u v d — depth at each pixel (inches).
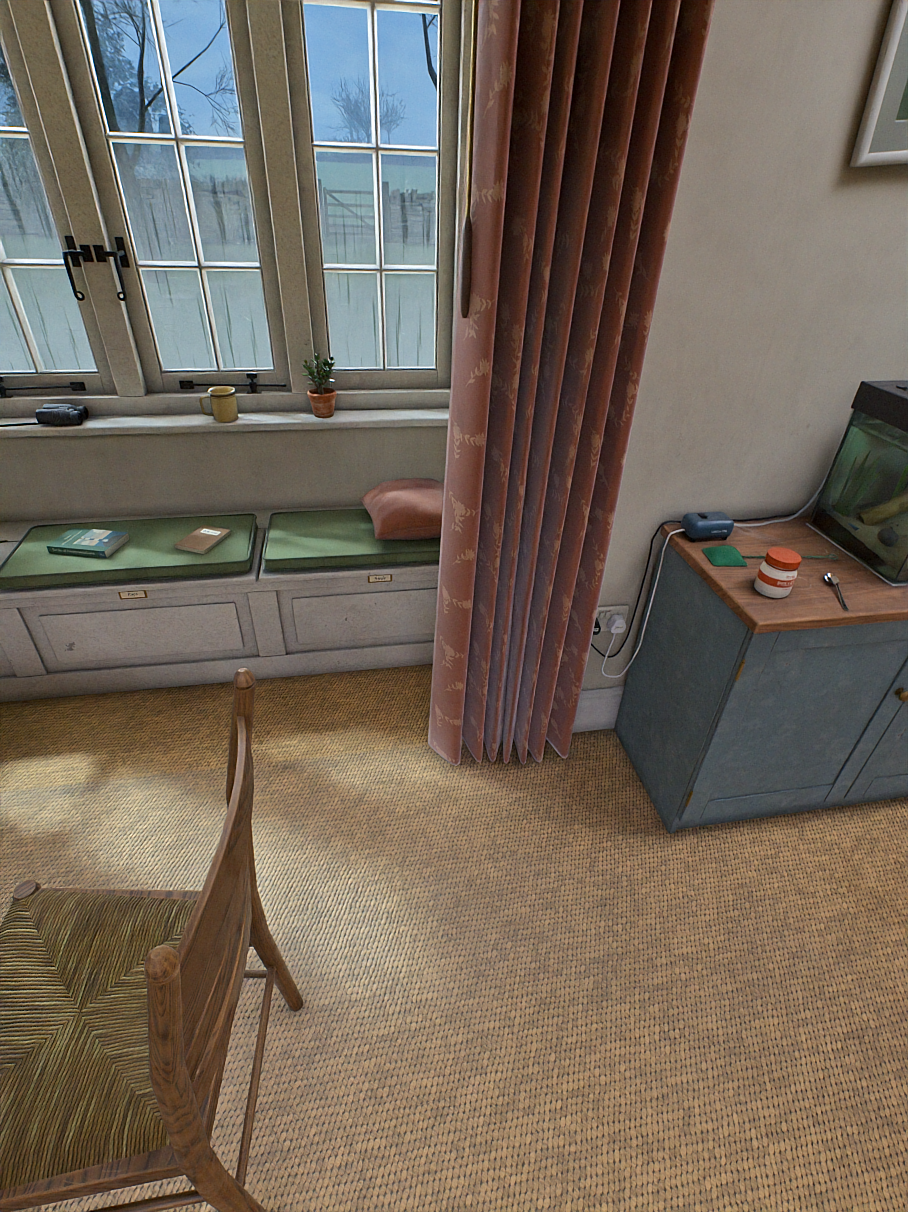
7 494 82.81
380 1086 47.46
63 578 71.12
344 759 74.00
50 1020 35.06
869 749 62.61
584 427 51.38
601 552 57.22
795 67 43.13
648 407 55.85
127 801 68.13
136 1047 33.98
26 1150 30.29
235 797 26.83
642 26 35.14
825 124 45.45
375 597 81.04
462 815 67.98
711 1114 46.66
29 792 68.71
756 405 57.62
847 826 68.36
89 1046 34.12
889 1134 46.00
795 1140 45.53
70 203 67.11
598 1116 46.35
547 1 34.34
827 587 53.30
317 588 79.07
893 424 52.28
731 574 54.61
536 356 45.63
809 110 44.76
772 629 49.22
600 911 59.46
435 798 69.74
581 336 46.48
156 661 81.21
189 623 78.38
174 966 19.71
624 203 41.68
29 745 74.28
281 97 65.13
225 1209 34.33
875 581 54.38
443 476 92.30
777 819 68.84
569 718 70.60
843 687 56.39
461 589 58.16
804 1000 53.46
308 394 80.01
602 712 77.52
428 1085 47.61
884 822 68.95
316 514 84.62
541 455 51.56
